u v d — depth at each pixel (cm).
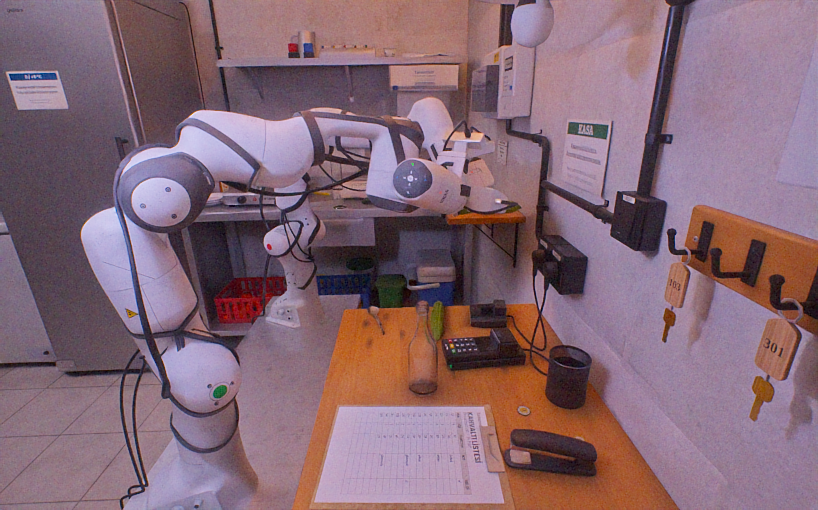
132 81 173.1
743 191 48.3
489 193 83.3
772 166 44.4
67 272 194.3
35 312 211.4
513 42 140.4
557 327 107.9
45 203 182.7
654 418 66.9
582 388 79.6
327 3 222.0
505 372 92.3
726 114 50.4
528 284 131.5
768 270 42.8
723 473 52.7
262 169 62.7
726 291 51.3
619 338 77.0
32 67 163.8
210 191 58.5
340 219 196.1
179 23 212.1
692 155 56.5
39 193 181.1
